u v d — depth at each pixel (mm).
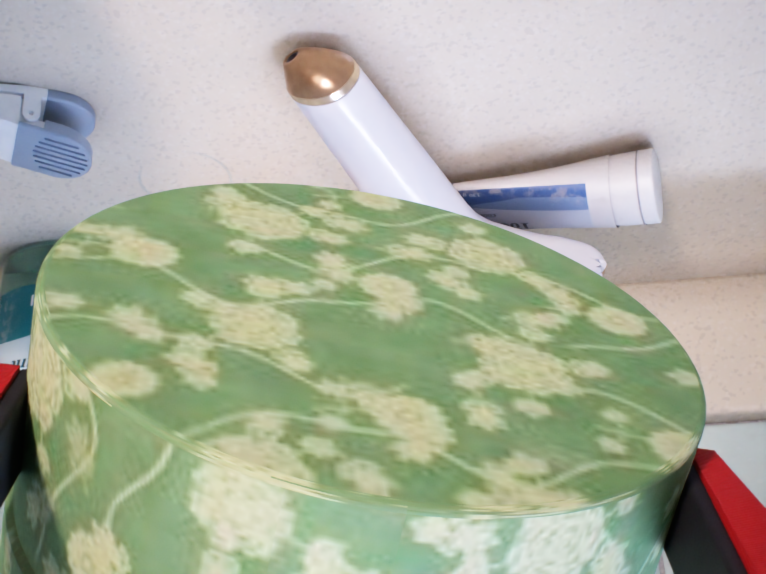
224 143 683
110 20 606
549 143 695
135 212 171
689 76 656
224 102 657
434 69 643
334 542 126
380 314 158
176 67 634
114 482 133
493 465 133
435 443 135
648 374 158
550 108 671
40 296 147
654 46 636
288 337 149
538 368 154
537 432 141
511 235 189
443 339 156
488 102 665
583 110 674
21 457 151
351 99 610
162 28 612
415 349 152
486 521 126
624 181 680
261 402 135
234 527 127
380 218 186
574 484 133
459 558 127
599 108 673
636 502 136
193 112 662
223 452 126
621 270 802
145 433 129
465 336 158
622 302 176
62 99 643
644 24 623
